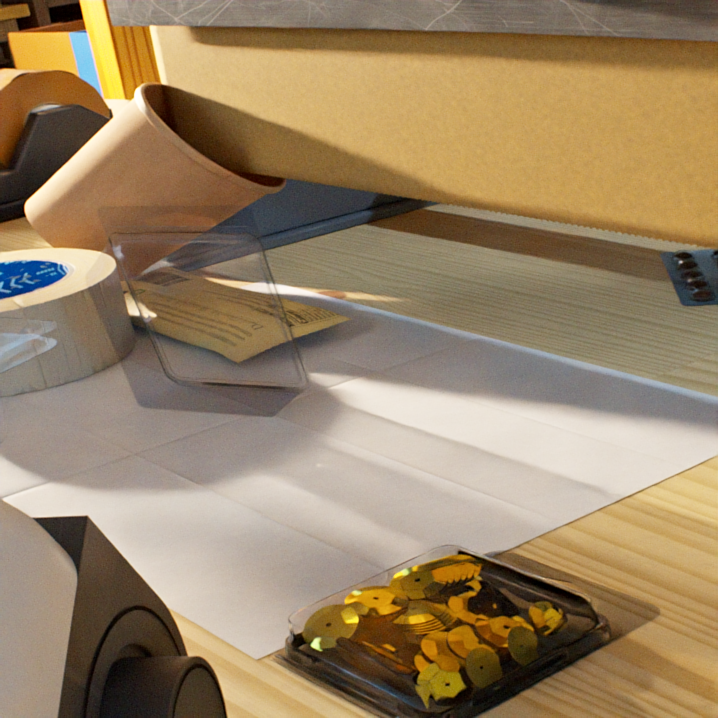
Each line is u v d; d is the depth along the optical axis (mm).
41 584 170
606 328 642
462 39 546
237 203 722
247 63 666
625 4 460
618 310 664
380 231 852
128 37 1261
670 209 503
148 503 511
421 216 877
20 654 161
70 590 179
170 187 700
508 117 547
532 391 576
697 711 352
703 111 471
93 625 186
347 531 473
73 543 186
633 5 458
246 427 571
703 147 479
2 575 163
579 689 368
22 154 983
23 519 172
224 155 718
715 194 484
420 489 498
